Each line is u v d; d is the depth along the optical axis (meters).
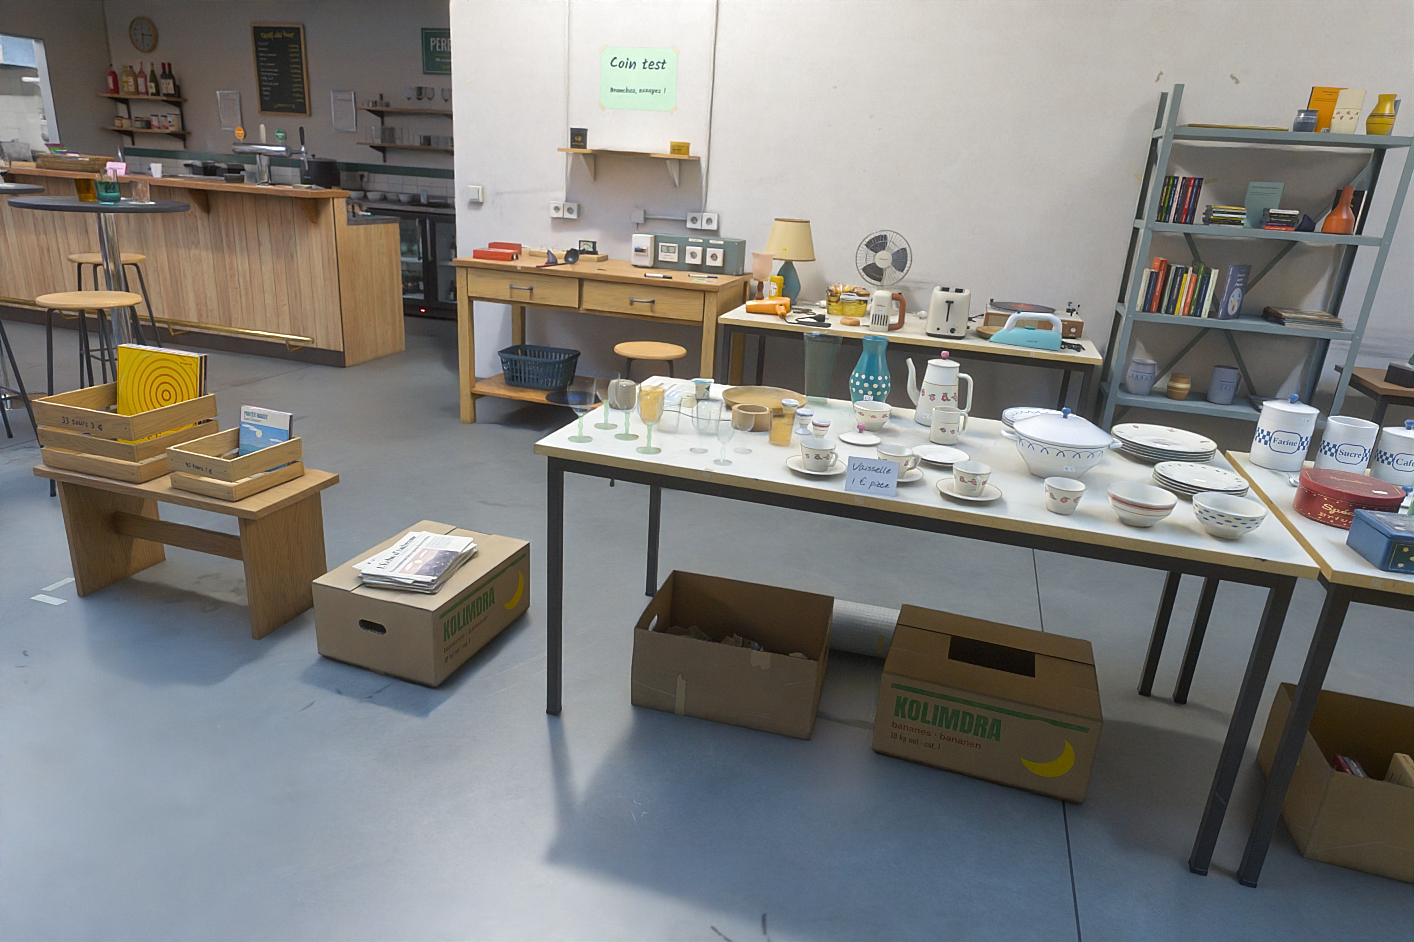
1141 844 1.962
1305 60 3.713
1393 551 1.603
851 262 4.509
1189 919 1.766
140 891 1.679
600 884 1.762
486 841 1.854
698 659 2.256
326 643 2.447
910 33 4.125
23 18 7.654
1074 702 2.053
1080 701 2.059
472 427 4.643
